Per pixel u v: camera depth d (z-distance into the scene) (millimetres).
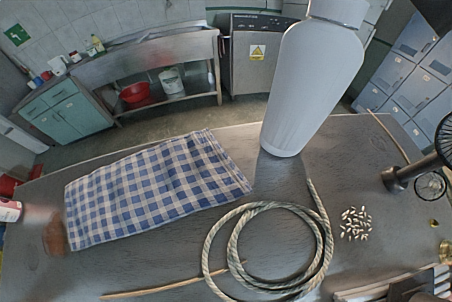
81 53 681
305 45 68
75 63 655
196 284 136
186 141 233
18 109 475
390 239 144
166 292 127
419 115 596
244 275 136
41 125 746
